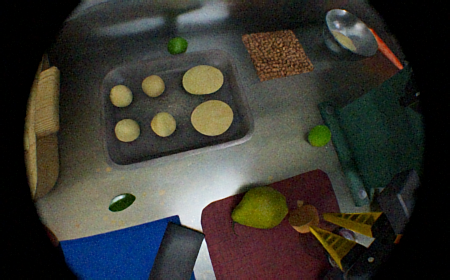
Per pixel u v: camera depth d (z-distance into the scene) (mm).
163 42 373
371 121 282
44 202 262
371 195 314
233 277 271
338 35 420
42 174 204
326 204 321
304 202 317
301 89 382
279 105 365
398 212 116
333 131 347
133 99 330
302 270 285
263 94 367
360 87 409
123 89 295
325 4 390
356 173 329
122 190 288
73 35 289
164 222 282
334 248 196
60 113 307
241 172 320
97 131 307
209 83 337
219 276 269
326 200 323
